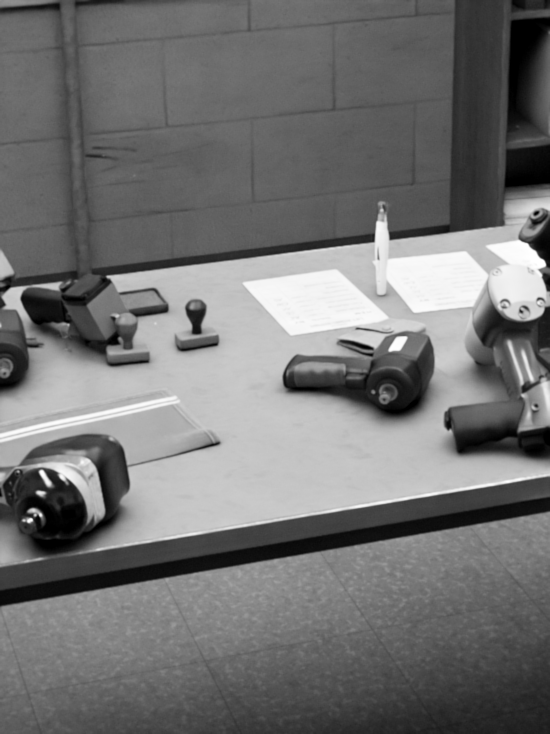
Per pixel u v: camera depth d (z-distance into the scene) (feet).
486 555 10.986
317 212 15.146
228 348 7.890
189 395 7.446
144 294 8.410
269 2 14.299
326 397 7.404
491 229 9.248
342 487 6.675
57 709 9.573
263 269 8.776
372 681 9.762
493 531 11.258
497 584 10.670
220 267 8.811
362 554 11.023
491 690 9.664
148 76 14.236
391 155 15.147
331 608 10.456
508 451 6.923
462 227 15.273
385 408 7.220
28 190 14.307
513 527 11.300
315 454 6.928
